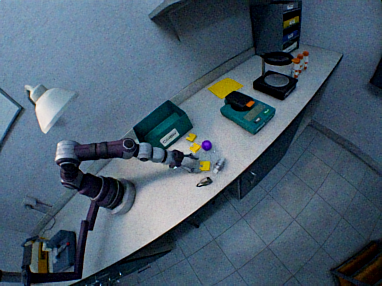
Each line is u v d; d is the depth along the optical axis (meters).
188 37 0.557
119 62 0.478
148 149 0.315
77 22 0.291
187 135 0.599
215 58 0.713
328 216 0.689
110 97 0.549
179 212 0.412
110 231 0.456
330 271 0.461
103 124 0.604
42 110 0.192
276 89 0.488
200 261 0.904
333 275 0.424
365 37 0.302
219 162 0.433
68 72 0.380
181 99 0.756
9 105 0.272
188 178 0.474
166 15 0.441
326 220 0.682
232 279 0.735
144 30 0.444
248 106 0.457
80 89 0.448
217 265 0.841
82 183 0.357
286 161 1.099
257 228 0.901
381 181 0.535
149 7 0.387
